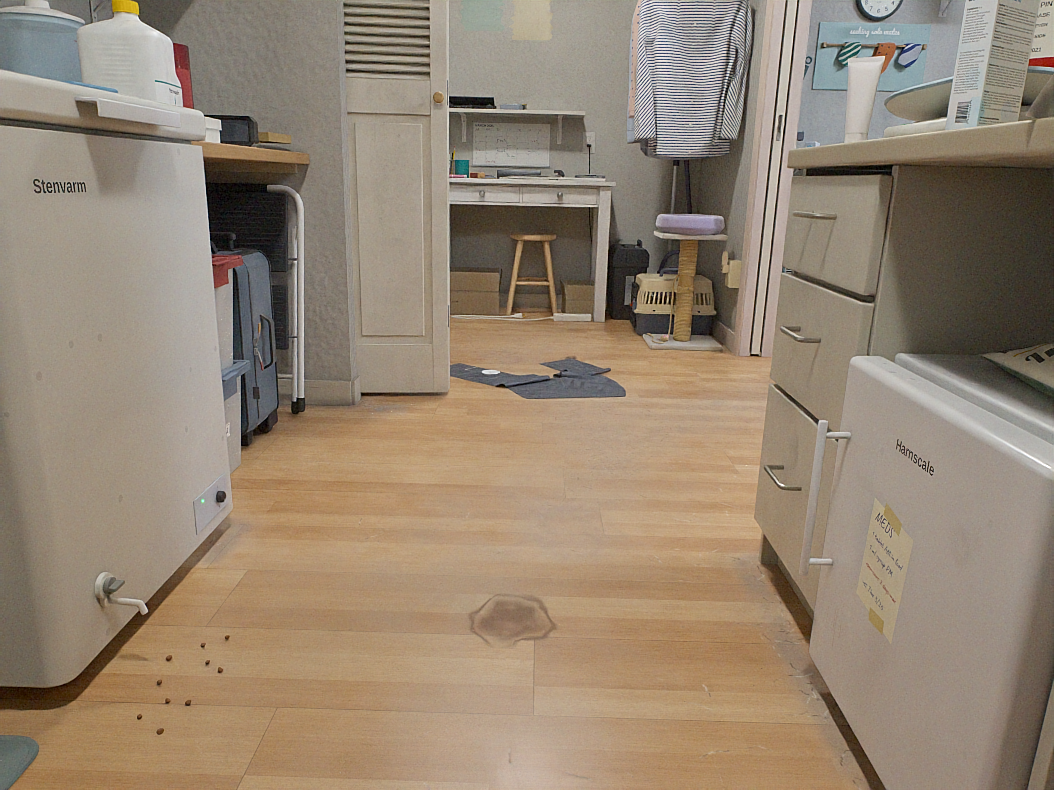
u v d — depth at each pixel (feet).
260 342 6.919
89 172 3.534
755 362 10.829
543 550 5.173
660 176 14.325
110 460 3.777
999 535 2.304
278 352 8.199
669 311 12.295
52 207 3.272
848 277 3.592
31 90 3.098
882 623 3.041
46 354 3.259
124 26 4.763
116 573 3.860
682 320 11.691
